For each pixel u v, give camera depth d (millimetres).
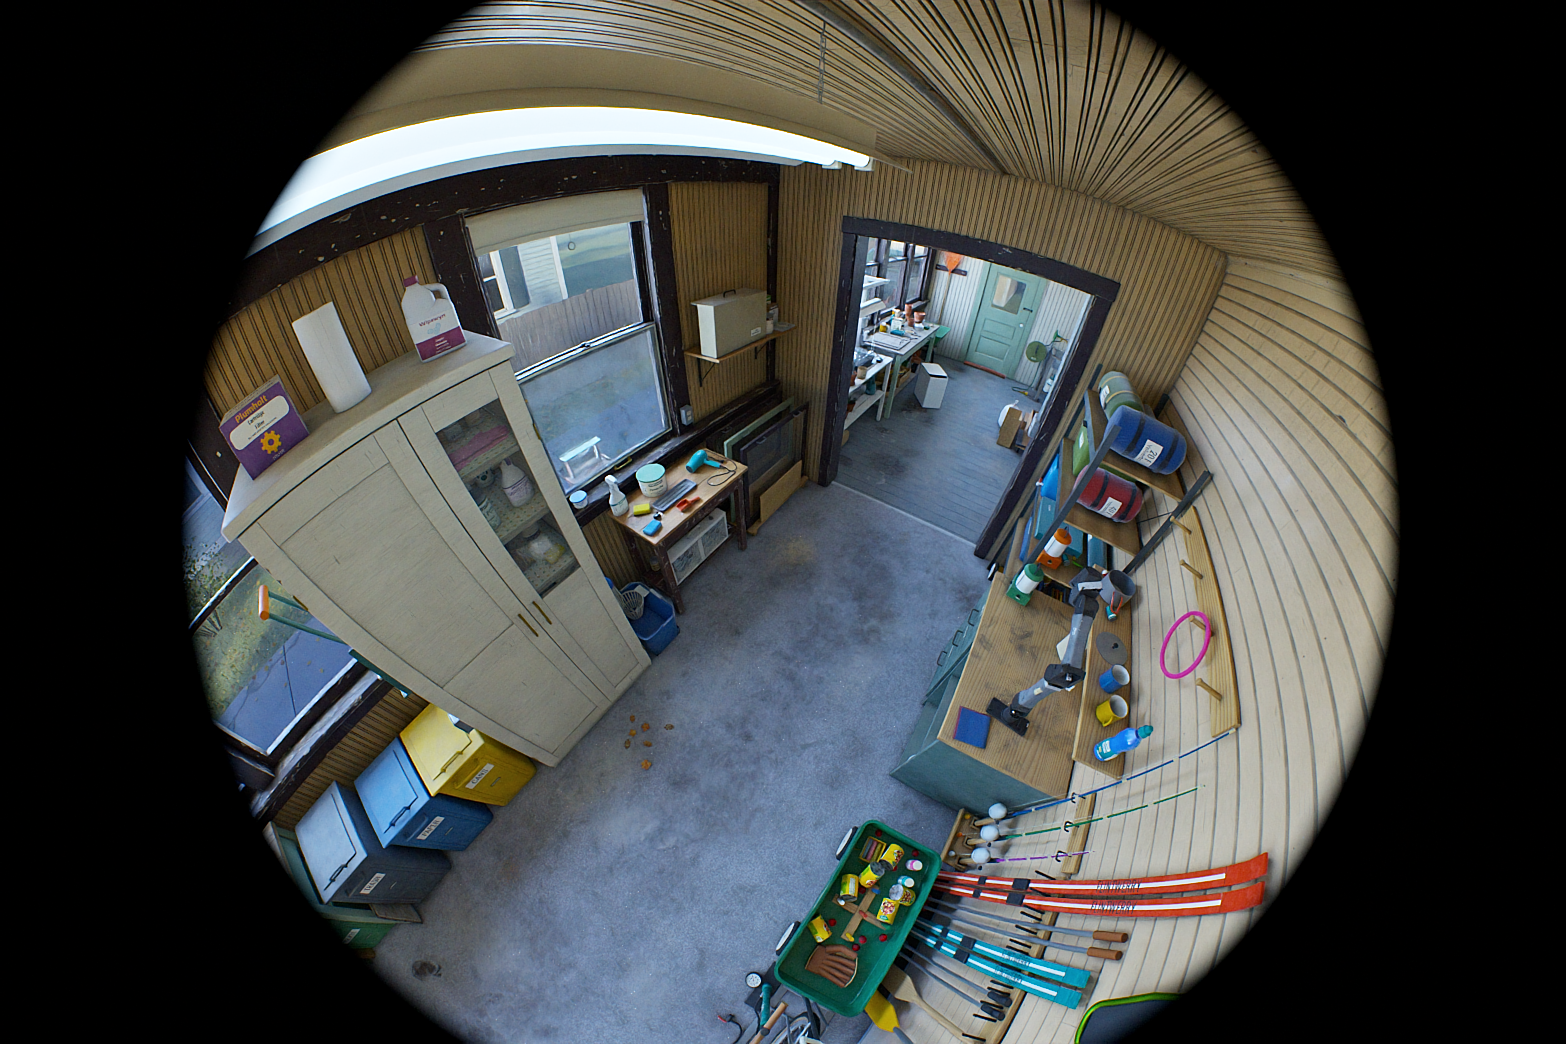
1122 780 806
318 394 763
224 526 360
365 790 1039
